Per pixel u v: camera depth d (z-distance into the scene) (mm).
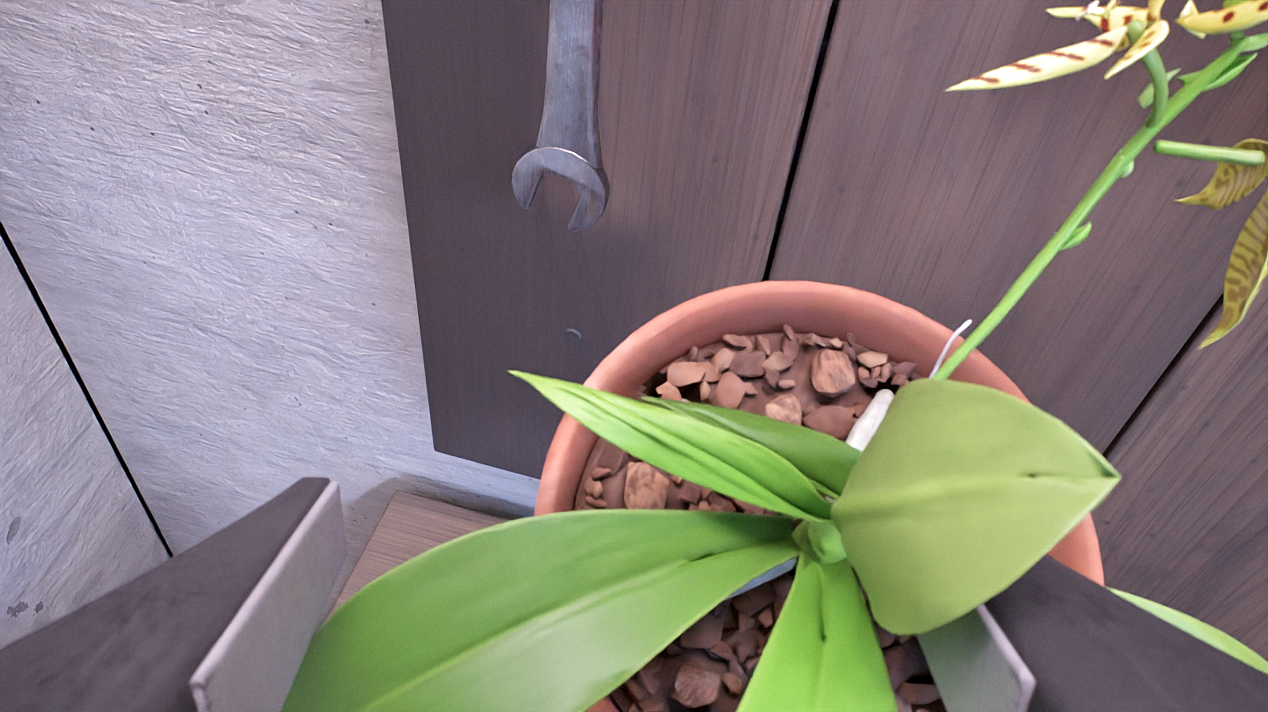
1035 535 82
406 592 119
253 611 92
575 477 149
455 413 462
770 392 161
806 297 161
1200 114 268
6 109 449
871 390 169
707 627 141
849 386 158
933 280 332
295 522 108
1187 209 289
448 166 353
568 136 273
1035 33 264
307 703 121
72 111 439
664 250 354
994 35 267
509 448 471
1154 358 332
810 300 161
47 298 552
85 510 646
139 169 455
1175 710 77
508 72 317
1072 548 151
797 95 296
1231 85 260
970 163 297
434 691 116
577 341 402
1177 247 299
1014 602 93
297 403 562
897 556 94
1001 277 324
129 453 660
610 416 117
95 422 633
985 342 346
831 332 167
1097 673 81
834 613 122
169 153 442
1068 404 357
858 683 111
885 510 97
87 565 663
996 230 312
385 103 388
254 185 442
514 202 357
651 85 307
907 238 323
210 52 393
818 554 138
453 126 339
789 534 140
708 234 344
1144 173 285
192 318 529
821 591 128
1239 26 98
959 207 309
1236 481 362
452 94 329
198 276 501
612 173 336
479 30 309
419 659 117
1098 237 304
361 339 503
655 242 353
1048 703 80
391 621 118
